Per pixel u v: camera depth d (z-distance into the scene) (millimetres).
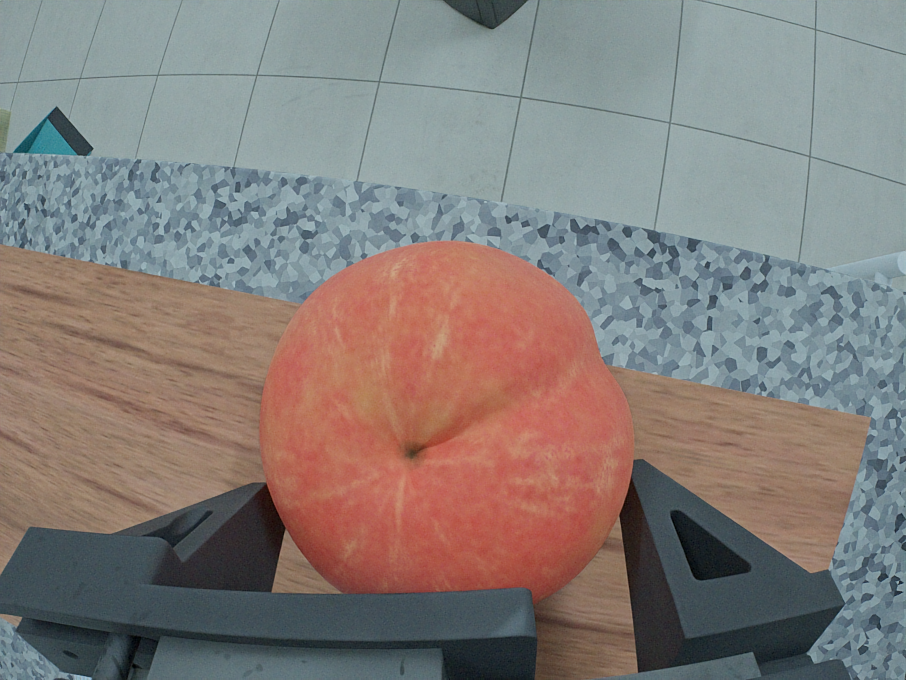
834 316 146
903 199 920
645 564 105
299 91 1125
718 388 152
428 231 166
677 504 106
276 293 174
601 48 1020
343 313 98
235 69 1152
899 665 141
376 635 63
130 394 184
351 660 63
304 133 1123
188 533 102
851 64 931
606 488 95
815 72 946
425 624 64
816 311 147
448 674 68
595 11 1020
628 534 119
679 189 1001
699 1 983
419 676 61
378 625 64
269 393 103
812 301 147
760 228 976
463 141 1068
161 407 181
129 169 184
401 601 67
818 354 147
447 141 1073
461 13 1065
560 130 1037
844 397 146
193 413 179
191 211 179
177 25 1181
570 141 1034
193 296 179
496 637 62
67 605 66
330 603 68
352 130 1105
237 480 177
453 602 67
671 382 154
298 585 174
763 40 963
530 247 161
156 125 1188
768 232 973
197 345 179
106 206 186
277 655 64
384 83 1093
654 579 99
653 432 155
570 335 100
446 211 165
